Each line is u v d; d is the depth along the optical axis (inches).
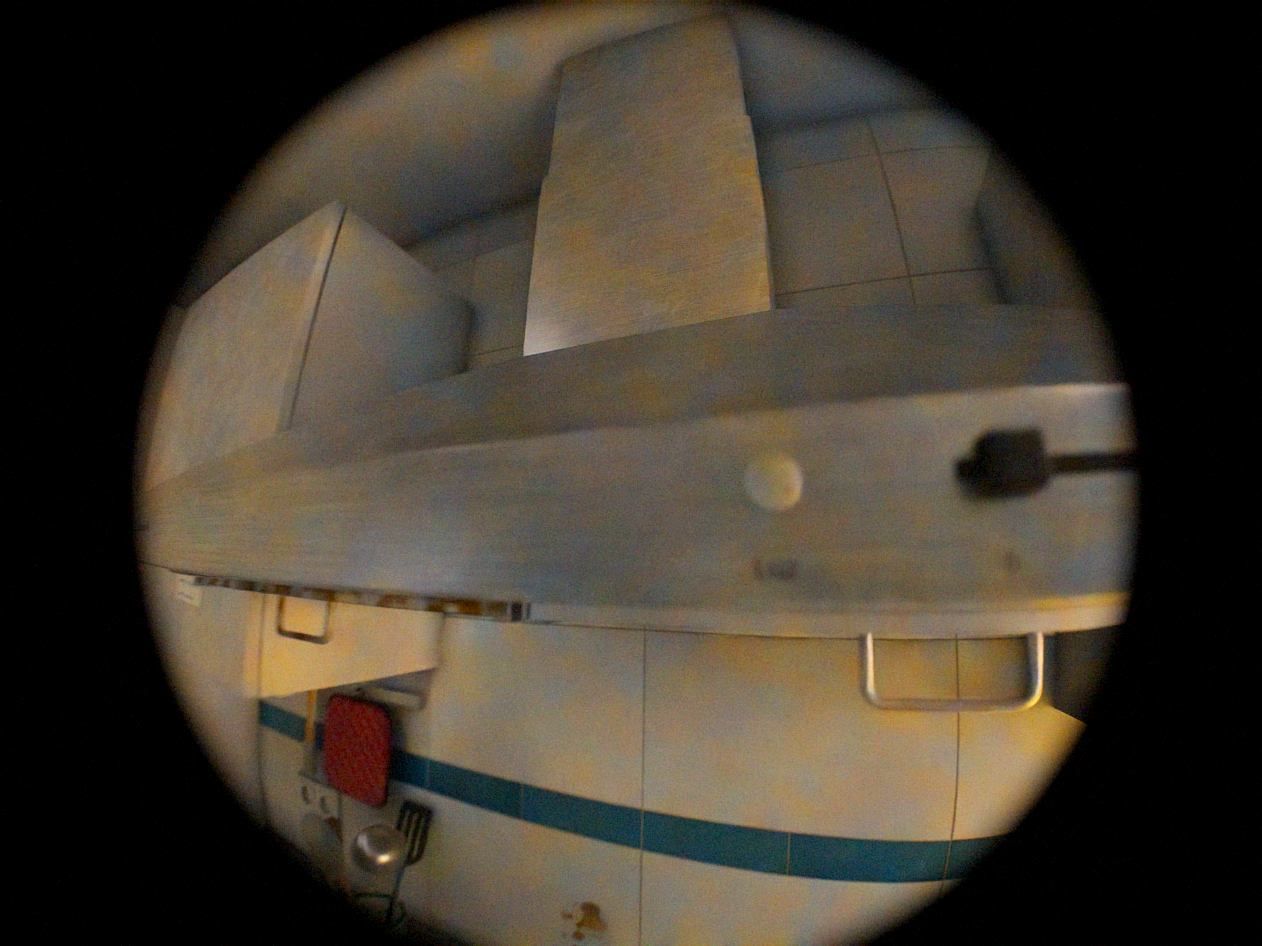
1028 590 3.87
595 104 21.44
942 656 19.38
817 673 21.24
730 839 20.98
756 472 4.90
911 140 24.39
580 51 23.09
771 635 22.37
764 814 20.70
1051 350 5.38
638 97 20.44
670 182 18.29
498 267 34.61
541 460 6.15
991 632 6.29
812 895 19.02
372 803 27.41
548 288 19.48
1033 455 3.68
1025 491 3.77
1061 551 3.81
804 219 26.02
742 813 21.07
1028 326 6.80
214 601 19.61
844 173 25.63
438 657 29.25
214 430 22.78
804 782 20.39
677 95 19.55
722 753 22.03
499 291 33.98
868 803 19.17
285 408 20.47
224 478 10.05
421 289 29.28
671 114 19.40
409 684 29.93
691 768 22.41
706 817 21.62
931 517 4.33
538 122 28.12
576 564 5.65
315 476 7.98
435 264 37.74
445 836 26.70
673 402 6.64
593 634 25.79
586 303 18.54
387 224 36.99
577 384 9.77
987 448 3.88
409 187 33.11
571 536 5.75
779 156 27.51
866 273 24.05
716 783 21.82
